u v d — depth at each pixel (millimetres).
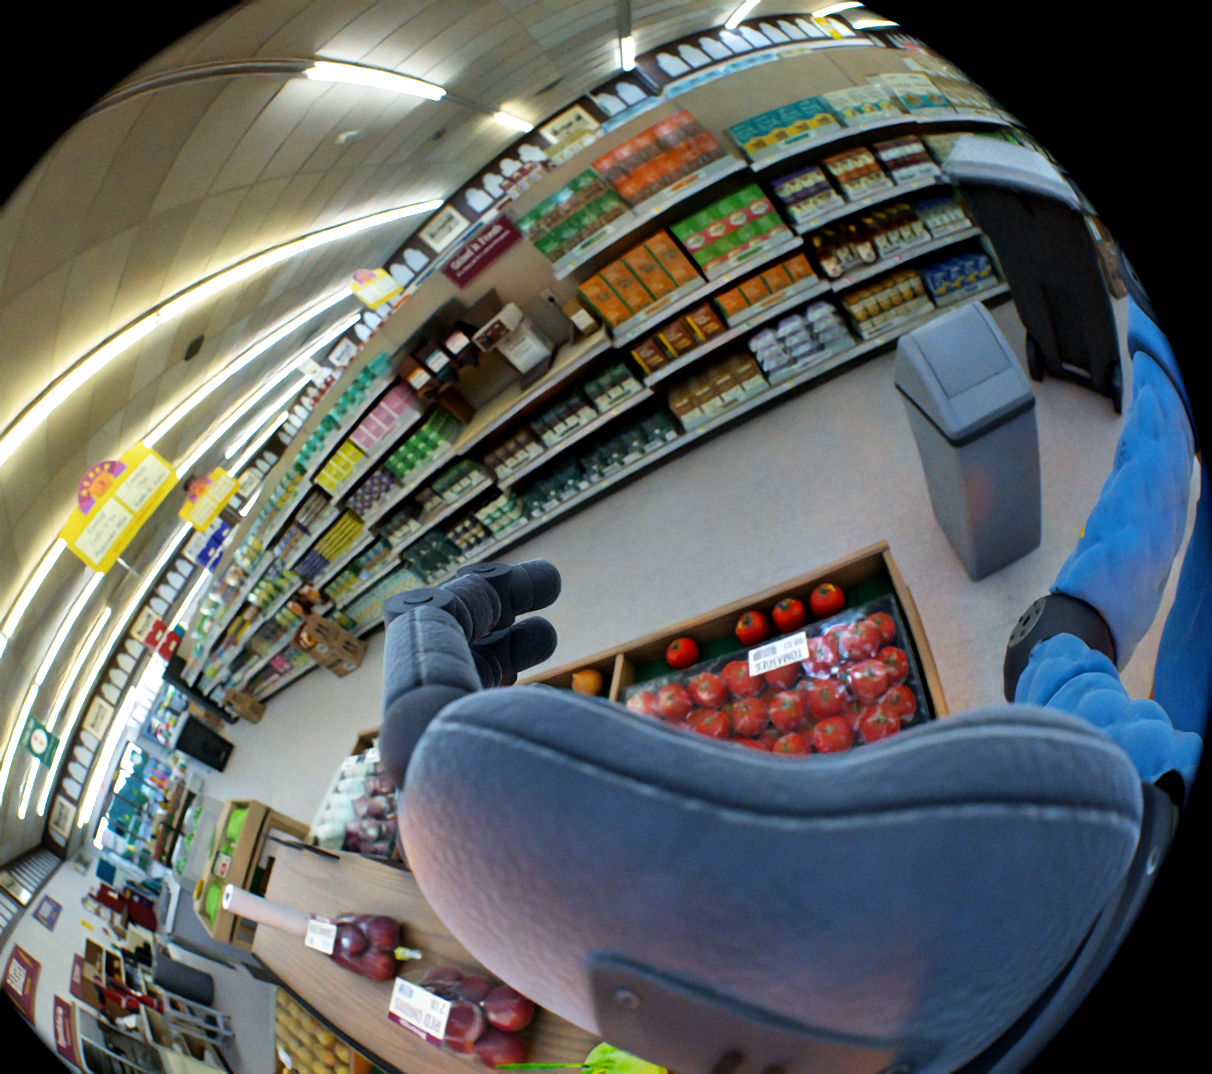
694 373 2615
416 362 2733
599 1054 350
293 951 921
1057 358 918
